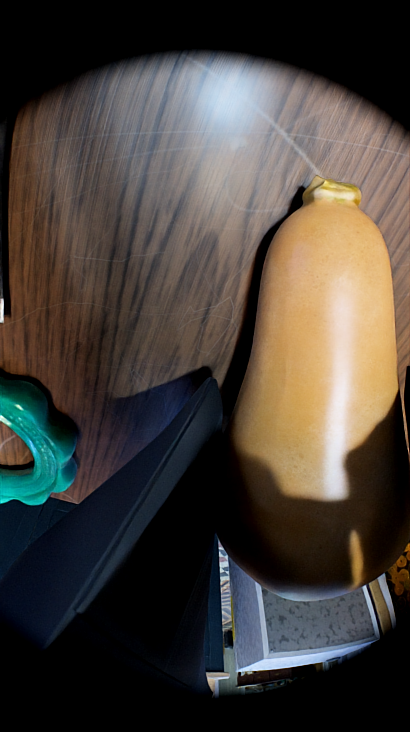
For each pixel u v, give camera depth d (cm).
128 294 9.2
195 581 7.3
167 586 6.1
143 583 5.3
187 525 7.0
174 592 6.3
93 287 9.0
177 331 9.9
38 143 6.7
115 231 8.1
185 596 6.8
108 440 13.0
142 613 5.2
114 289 9.1
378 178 7.1
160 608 5.8
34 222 7.9
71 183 7.3
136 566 5.2
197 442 7.7
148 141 6.8
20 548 101.9
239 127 6.6
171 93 6.2
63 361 10.6
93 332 9.9
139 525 5.3
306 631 88.2
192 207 7.7
